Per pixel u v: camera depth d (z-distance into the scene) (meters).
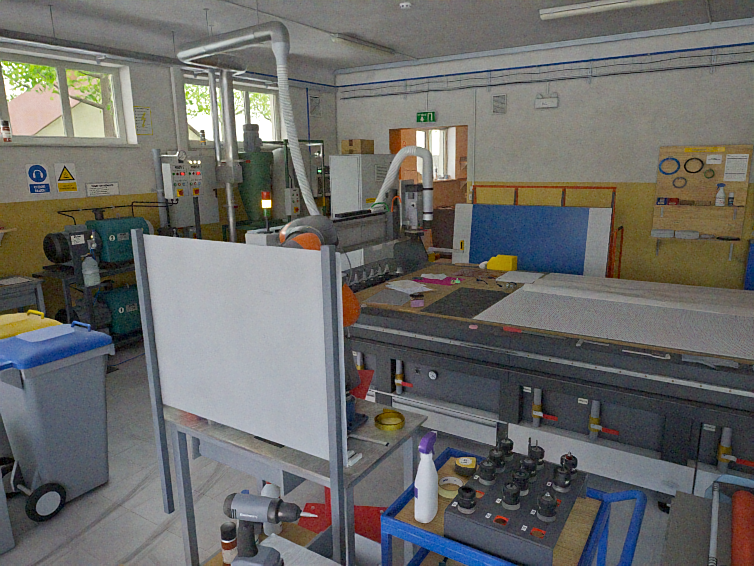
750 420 2.560
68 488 3.017
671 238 6.314
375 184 6.094
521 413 3.268
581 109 6.858
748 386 2.537
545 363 3.042
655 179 6.574
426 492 1.573
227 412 1.860
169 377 2.000
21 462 3.010
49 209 5.251
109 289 5.541
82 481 3.082
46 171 5.188
